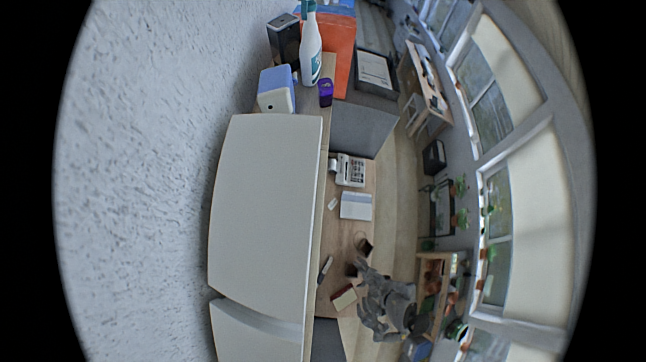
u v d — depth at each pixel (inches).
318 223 13.75
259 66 15.18
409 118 82.11
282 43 12.54
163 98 3.39
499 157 25.76
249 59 12.46
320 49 13.71
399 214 76.97
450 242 58.93
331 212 42.37
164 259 4.15
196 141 7.57
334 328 31.99
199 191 8.51
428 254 60.60
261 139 9.94
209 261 8.06
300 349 7.25
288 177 9.47
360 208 42.15
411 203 78.36
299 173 9.54
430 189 68.02
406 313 27.08
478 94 36.96
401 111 90.74
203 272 8.45
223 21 6.20
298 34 13.00
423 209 77.86
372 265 71.51
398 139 85.98
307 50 12.35
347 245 40.73
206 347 6.02
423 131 88.81
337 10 16.48
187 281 6.18
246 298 7.80
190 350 3.89
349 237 41.17
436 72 66.82
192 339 4.68
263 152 9.76
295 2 19.87
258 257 8.43
